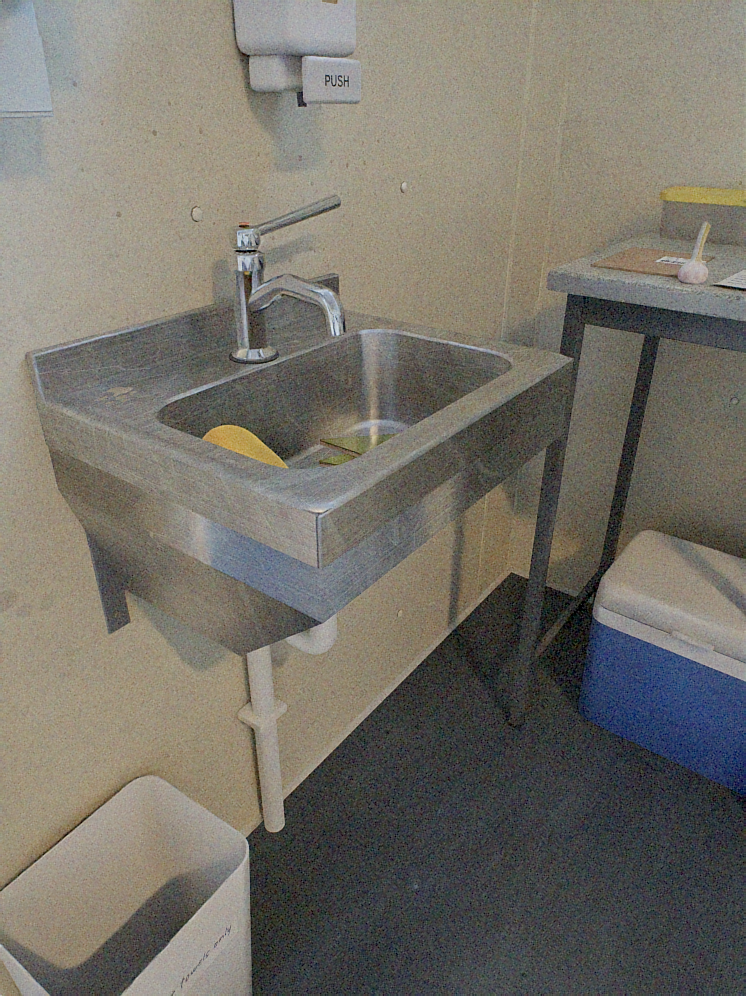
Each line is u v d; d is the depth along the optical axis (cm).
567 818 125.6
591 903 112.4
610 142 136.7
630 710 137.5
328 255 96.4
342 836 122.2
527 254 144.9
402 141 101.9
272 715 109.7
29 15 52.5
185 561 64.7
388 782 131.9
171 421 69.6
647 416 153.3
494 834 122.8
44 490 72.3
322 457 85.9
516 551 188.8
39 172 62.6
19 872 84.7
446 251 119.9
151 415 65.5
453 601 167.7
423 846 120.7
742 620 120.7
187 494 59.0
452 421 64.4
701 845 121.3
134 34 65.8
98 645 84.1
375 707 148.0
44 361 66.6
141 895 99.2
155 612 90.1
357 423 93.8
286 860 118.2
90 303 70.3
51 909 86.0
